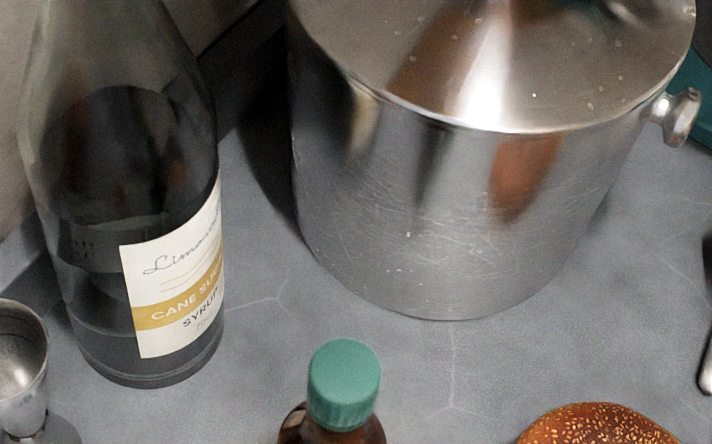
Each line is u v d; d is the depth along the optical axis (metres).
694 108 0.449
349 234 0.505
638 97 0.411
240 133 0.602
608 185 0.488
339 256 0.530
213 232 0.441
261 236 0.566
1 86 0.436
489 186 0.433
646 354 0.543
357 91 0.414
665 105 0.457
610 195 0.597
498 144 0.407
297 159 0.514
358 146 0.442
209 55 0.566
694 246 0.582
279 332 0.536
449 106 0.400
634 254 0.576
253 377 0.522
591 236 0.581
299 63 0.447
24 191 0.495
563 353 0.541
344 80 0.416
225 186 0.582
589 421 0.490
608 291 0.562
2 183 0.476
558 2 0.420
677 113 0.450
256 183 0.584
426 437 0.511
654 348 0.545
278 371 0.525
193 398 0.514
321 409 0.366
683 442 0.517
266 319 0.540
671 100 0.458
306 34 0.420
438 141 0.412
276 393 0.518
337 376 0.360
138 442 0.499
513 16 0.414
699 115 0.602
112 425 0.503
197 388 0.517
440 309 0.532
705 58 0.626
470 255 0.483
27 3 0.421
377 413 0.516
